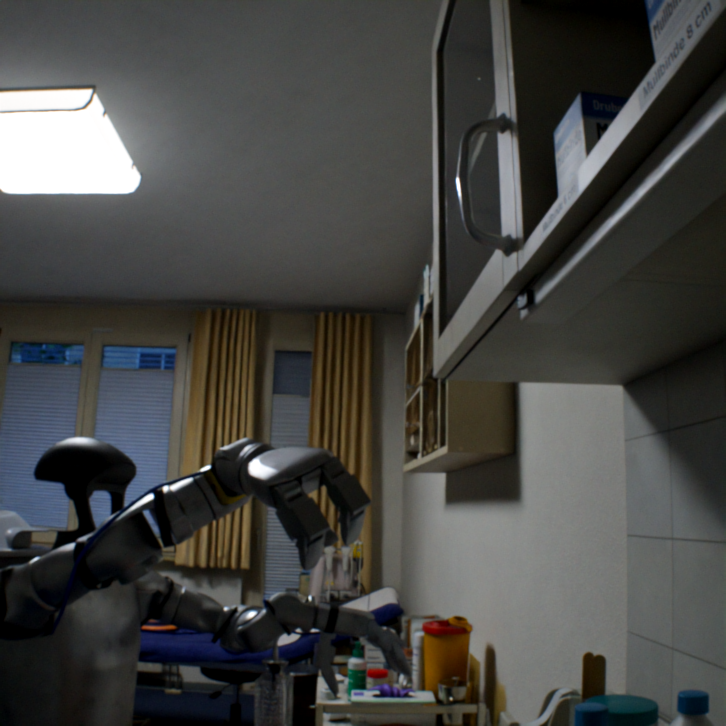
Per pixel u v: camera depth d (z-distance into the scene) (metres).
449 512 2.642
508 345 0.820
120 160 2.446
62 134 2.202
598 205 0.434
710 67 0.283
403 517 4.282
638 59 0.605
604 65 0.600
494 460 1.946
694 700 0.592
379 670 1.851
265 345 4.649
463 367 0.953
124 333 4.628
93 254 3.620
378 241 3.399
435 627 1.829
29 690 0.768
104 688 0.823
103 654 0.823
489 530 1.962
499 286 0.635
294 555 4.375
